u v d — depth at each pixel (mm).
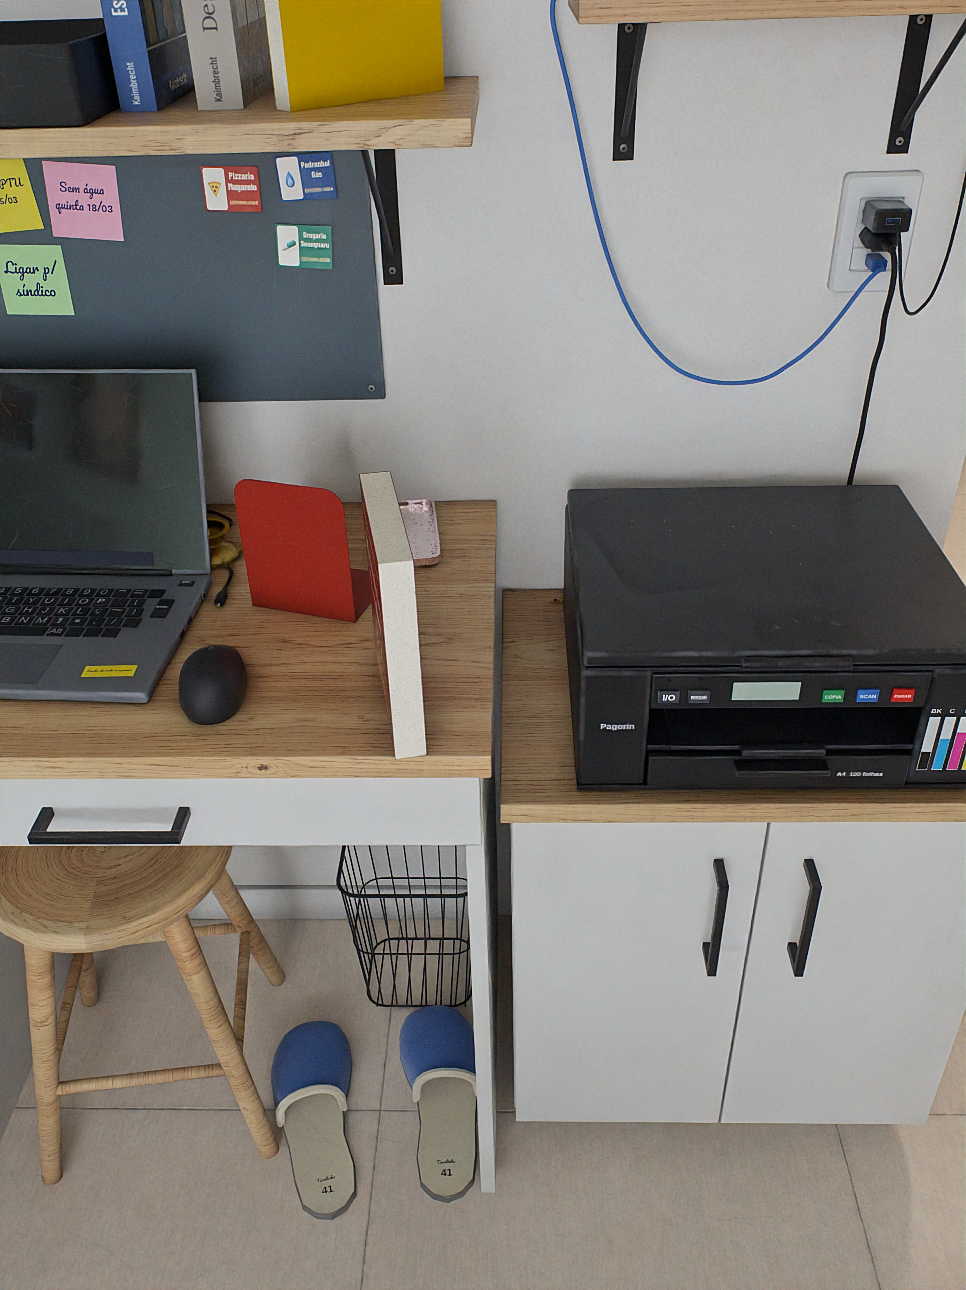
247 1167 1431
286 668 1065
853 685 1013
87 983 1602
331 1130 1457
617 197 1155
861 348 1238
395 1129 1470
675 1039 1304
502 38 1075
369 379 1263
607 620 1047
